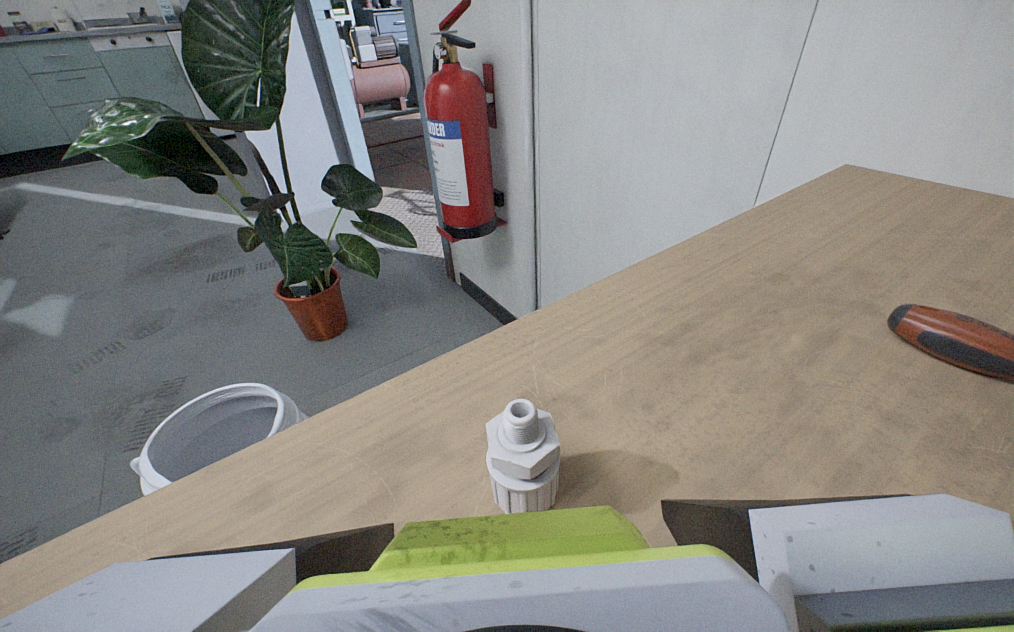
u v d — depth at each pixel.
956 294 0.285
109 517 0.190
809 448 0.198
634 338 0.267
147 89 3.472
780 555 0.072
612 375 0.243
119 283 1.855
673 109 0.650
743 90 0.558
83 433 1.183
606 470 0.195
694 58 0.594
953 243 0.338
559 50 0.793
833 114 0.489
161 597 0.069
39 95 3.160
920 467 0.188
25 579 0.170
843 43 0.458
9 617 0.067
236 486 0.199
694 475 0.190
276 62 1.021
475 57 1.020
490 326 1.467
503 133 1.045
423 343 1.414
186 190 2.814
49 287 1.861
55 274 1.957
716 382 0.234
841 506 0.079
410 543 0.051
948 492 0.178
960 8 0.383
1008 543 0.069
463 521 0.057
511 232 1.196
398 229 1.334
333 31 1.955
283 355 1.404
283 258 1.162
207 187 1.153
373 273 1.287
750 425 0.210
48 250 2.173
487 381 0.244
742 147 0.587
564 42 0.776
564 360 0.255
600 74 0.737
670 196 0.714
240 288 1.765
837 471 0.188
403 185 2.689
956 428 0.202
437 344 1.406
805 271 0.317
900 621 0.062
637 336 0.269
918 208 0.390
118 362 1.423
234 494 0.196
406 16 1.204
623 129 0.741
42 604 0.070
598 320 0.284
